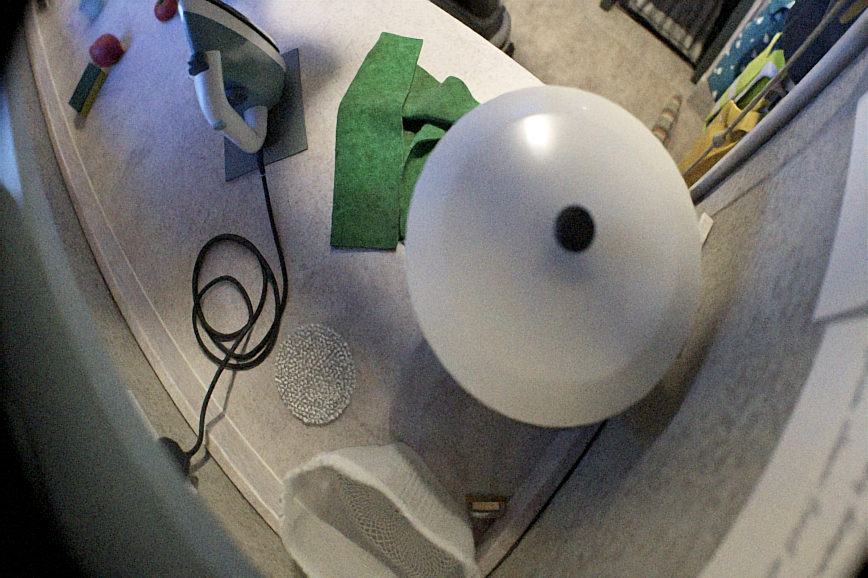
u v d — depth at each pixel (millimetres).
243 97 537
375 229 595
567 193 349
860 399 133
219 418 523
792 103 401
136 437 117
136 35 707
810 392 176
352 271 591
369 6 690
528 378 321
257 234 604
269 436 541
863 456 112
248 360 564
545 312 330
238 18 484
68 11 760
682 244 344
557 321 329
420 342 571
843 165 251
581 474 437
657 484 282
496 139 362
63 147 586
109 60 658
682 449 282
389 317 578
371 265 593
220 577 101
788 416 186
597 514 336
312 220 607
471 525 483
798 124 390
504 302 333
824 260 229
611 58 1718
